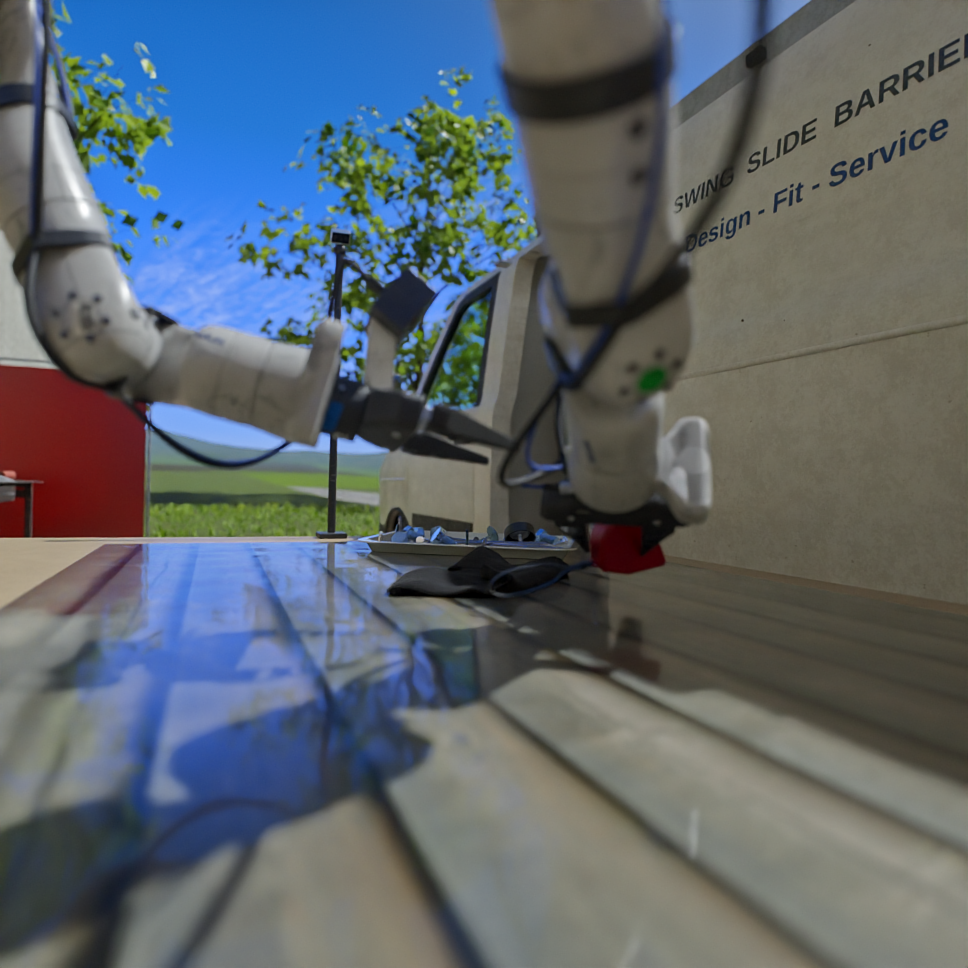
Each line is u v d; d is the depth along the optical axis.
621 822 0.234
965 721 0.337
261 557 1.010
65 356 0.407
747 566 1.248
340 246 1.396
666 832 0.227
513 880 0.197
